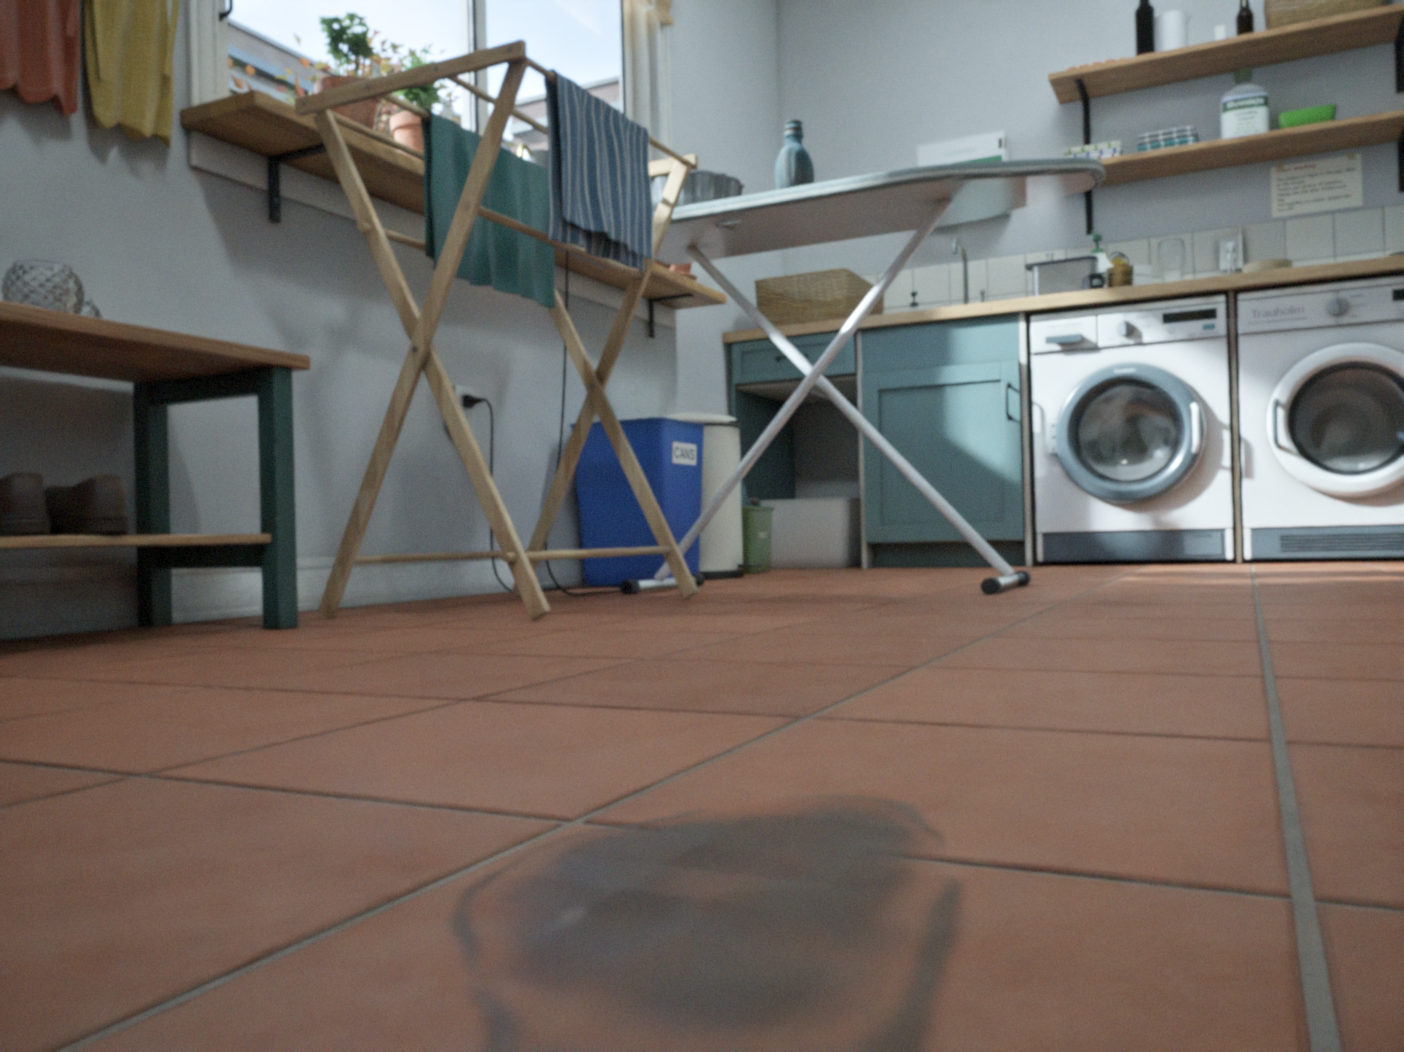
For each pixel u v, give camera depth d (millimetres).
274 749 721
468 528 2767
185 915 398
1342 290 3294
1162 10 4068
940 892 402
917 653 1184
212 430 2087
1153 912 375
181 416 2026
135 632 1787
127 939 375
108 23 1858
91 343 1538
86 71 1876
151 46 1923
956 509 3787
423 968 343
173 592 1986
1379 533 3261
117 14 1864
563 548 3131
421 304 2630
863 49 4568
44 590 1773
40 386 1790
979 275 4357
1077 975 324
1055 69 4235
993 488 3731
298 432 2277
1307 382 3311
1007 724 742
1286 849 450
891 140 4519
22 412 1762
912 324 3862
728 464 3367
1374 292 3256
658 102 3741
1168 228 4064
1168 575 2827
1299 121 3683
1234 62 3881
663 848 464
